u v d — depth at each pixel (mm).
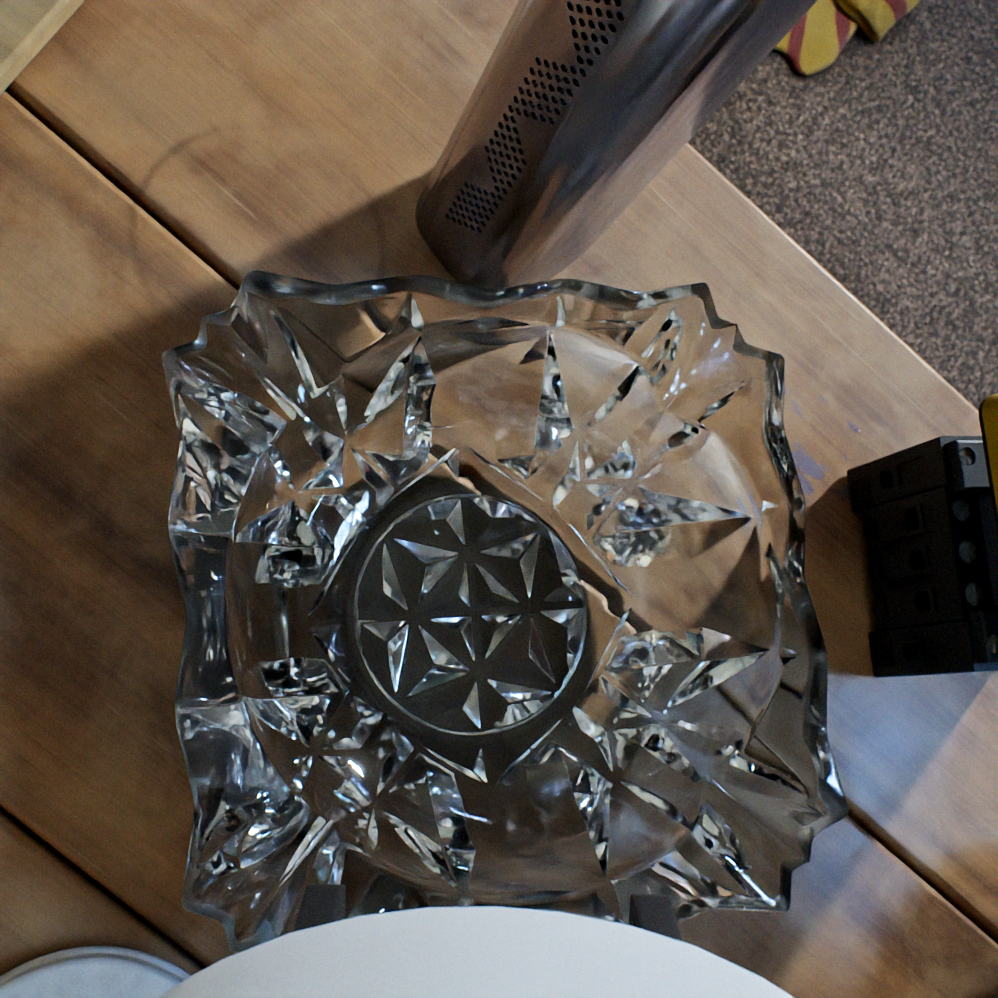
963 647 282
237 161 294
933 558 294
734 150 1227
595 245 321
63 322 272
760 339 331
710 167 338
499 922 88
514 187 253
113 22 292
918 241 1277
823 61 1274
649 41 193
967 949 310
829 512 326
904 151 1298
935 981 305
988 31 1376
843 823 307
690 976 85
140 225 283
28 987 231
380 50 313
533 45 217
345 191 301
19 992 230
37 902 246
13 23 274
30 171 277
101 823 253
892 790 313
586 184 239
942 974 306
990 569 287
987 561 288
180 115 292
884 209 1272
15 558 259
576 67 211
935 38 1348
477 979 79
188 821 258
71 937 246
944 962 307
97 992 234
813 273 341
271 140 298
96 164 285
